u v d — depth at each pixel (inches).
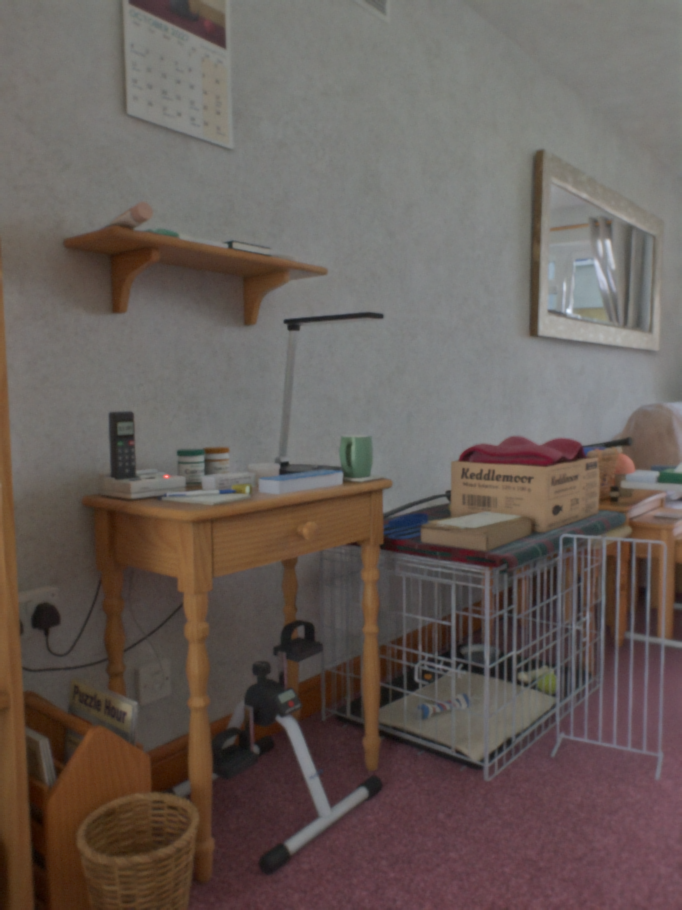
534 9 104.12
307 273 70.62
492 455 80.65
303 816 62.77
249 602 75.25
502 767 70.44
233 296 71.65
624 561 102.04
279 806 64.34
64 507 58.81
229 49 69.49
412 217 94.69
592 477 85.96
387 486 67.68
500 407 115.94
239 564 54.92
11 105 54.04
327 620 85.12
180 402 67.27
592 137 139.93
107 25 59.78
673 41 114.03
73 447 59.17
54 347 57.52
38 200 55.97
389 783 67.97
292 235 77.65
